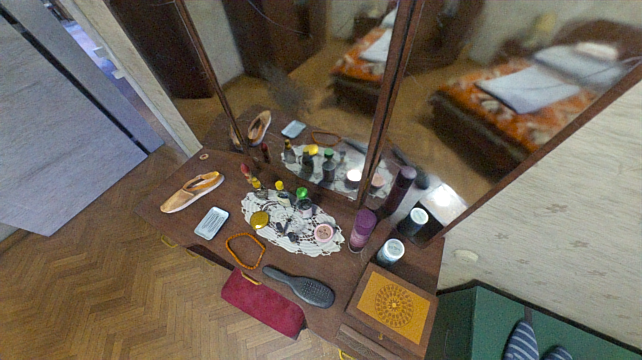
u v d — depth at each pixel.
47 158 1.214
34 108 1.098
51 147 1.216
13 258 1.238
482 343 0.638
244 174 0.731
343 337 0.487
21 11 0.954
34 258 1.243
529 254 0.549
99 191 1.545
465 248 0.678
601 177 0.318
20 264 1.216
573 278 0.536
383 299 0.470
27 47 1.002
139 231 1.383
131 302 1.111
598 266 0.461
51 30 1.067
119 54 0.755
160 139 1.901
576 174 0.335
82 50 1.211
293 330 0.709
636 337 0.606
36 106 1.102
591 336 0.637
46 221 1.297
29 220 1.217
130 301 1.114
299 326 0.725
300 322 0.729
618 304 0.528
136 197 1.557
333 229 0.668
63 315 1.054
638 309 0.505
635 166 0.283
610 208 0.347
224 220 0.669
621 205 0.334
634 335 0.602
